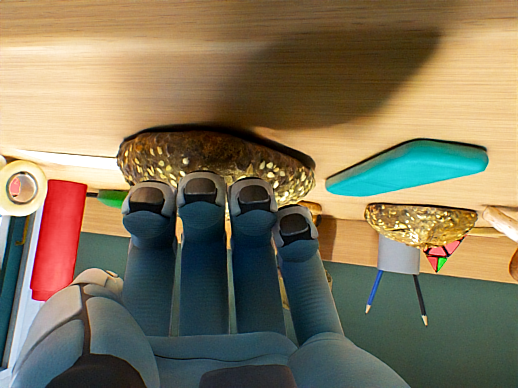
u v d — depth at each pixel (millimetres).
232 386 56
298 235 94
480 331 687
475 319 692
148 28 94
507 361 670
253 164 163
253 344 99
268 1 88
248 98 123
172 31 93
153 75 112
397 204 373
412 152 146
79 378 54
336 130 148
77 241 536
